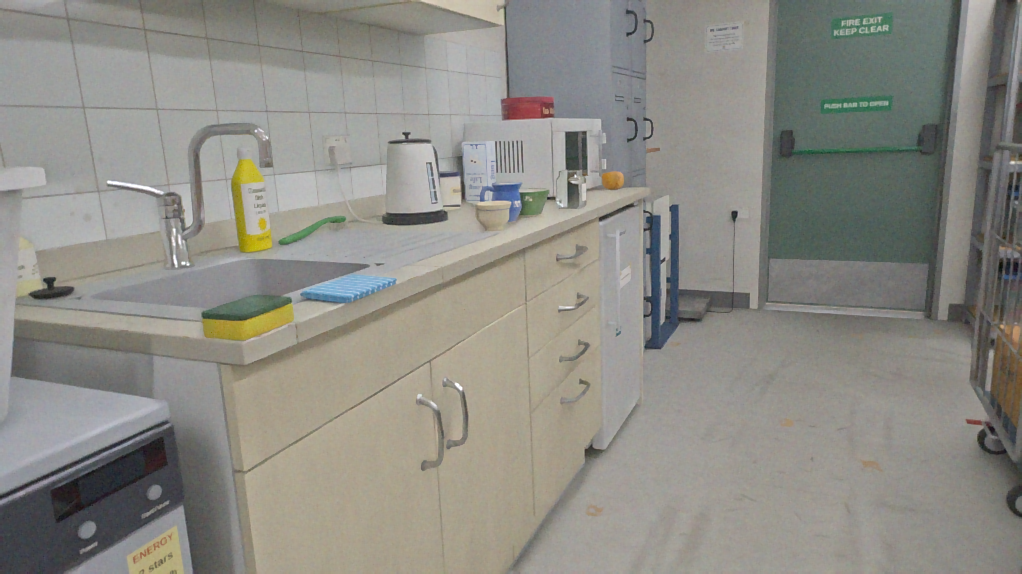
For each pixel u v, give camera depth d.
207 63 1.492
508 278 1.562
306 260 1.327
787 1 3.953
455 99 2.486
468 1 1.912
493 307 1.497
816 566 1.790
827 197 4.081
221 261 1.353
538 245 1.719
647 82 4.252
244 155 1.425
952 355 3.313
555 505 2.119
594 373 2.214
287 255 1.394
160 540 0.776
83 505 0.686
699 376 3.161
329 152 1.856
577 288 2.015
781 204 4.189
